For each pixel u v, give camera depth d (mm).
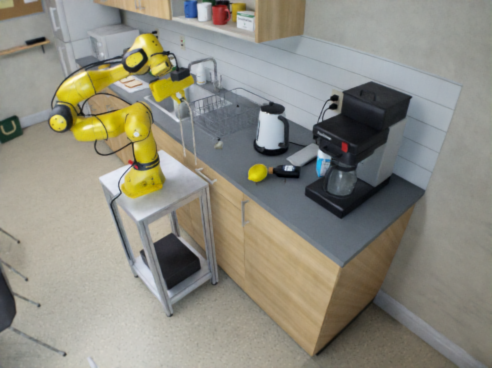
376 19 1303
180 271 1892
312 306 1434
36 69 3649
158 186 1591
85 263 2201
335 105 1630
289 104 1916
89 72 1293
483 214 1263
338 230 1244
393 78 1353
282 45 1768
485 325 1424
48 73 3769
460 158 1261
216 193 1727
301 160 1572
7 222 2490
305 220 1287
